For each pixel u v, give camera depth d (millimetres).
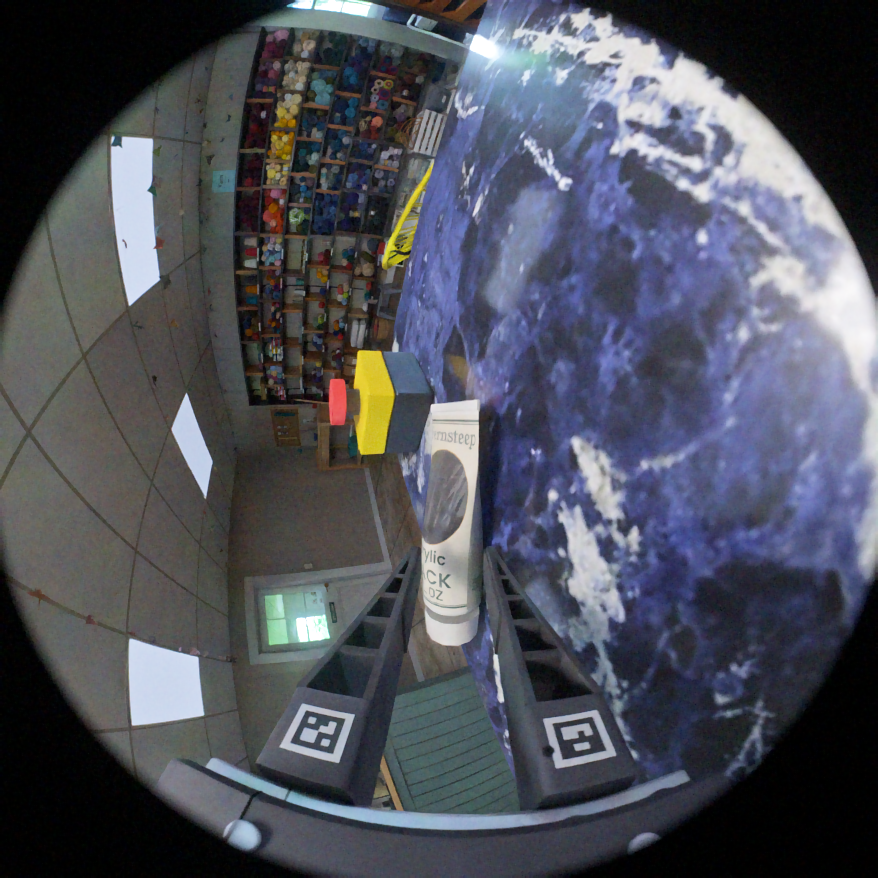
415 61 1438
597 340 97
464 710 1326
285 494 4478
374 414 231
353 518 4572
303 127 1774
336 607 3616
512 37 87
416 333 272
